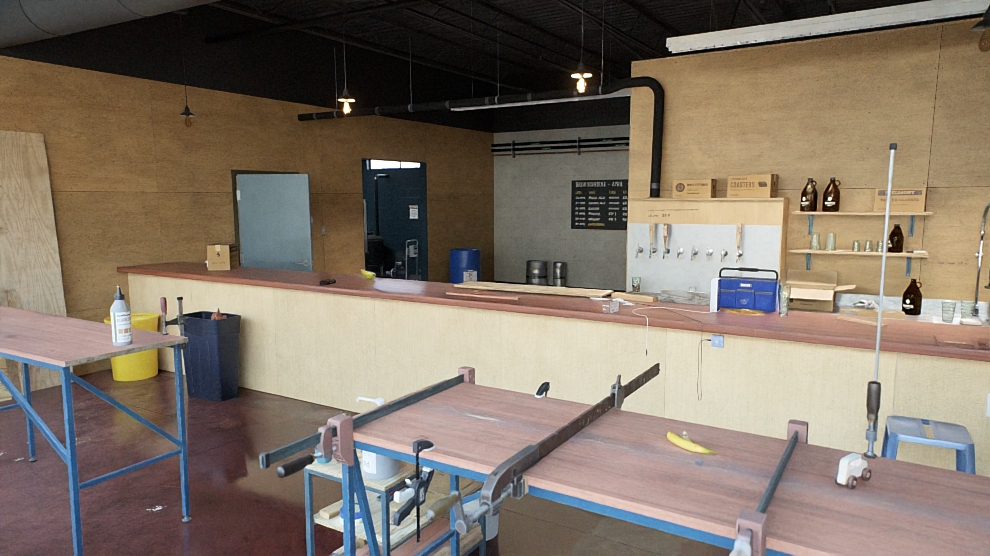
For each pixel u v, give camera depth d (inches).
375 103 409.91
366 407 221.36
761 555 58.44
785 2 326.82
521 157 516.51
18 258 249.07
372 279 238.70
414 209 577.48
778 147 229.86
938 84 205.15
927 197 209.50
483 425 88.85
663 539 141.67
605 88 265.72
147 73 289.08
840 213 213.04
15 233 248.32
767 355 152.50
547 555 135.32
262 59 338.08
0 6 219.71
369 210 604.97
